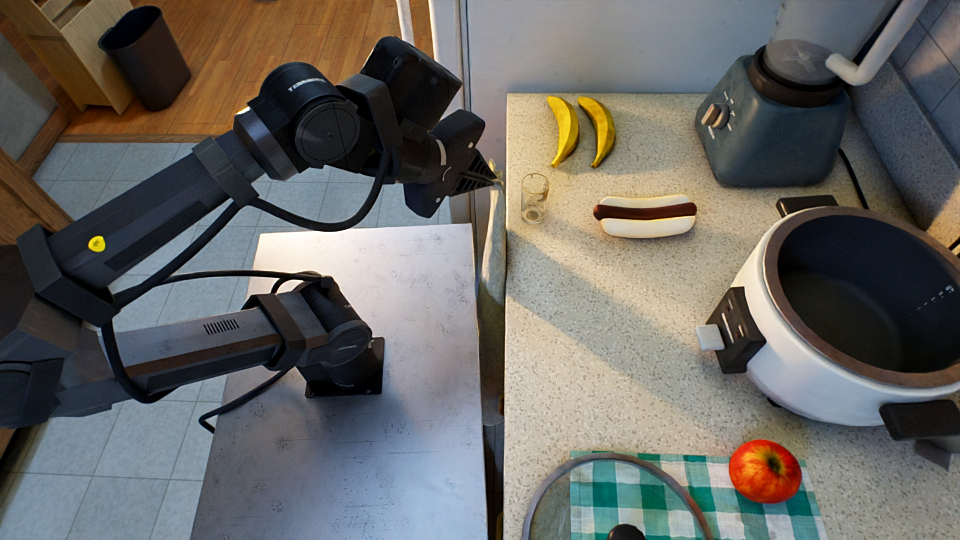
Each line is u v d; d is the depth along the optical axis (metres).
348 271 0.769
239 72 2.566
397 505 0.589
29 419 0.362
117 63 2.207
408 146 0.447
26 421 0.362
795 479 0.545
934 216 0.761
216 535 0.577
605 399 0.658
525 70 0.979
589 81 0.993
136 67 2.233
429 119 0.434
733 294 0.601
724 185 0.850
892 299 0.638
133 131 2.347
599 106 0.918
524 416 0.649
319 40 2.697
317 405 0.657
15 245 0.348
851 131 0.912
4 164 1.425
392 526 0.577
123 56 2.179
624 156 0.893
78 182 2.179
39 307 0.329
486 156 1.160
